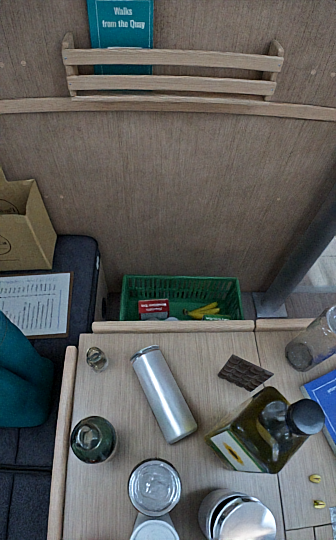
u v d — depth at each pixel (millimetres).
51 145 798
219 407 549
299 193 964
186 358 596
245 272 1357
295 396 562
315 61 623
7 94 672
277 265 1315
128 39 562
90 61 565
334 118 731
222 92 628
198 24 567
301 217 1060
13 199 919
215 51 559
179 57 565
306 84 669
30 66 623
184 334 622
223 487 480
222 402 554
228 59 568
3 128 746
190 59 568
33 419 706
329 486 480
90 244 1072
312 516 455
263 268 1333
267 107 712
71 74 593
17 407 589
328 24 554
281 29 570
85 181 906
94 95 638
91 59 562
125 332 618
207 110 720
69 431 521
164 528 330
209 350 606
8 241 883
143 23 537
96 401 548
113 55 558
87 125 754
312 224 995
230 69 645
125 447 510
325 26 558
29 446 729
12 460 711
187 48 607
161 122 754
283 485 482
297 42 591
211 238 1149
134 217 1042
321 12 535
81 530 440
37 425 740
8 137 769
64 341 875
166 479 347
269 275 1383
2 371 543
